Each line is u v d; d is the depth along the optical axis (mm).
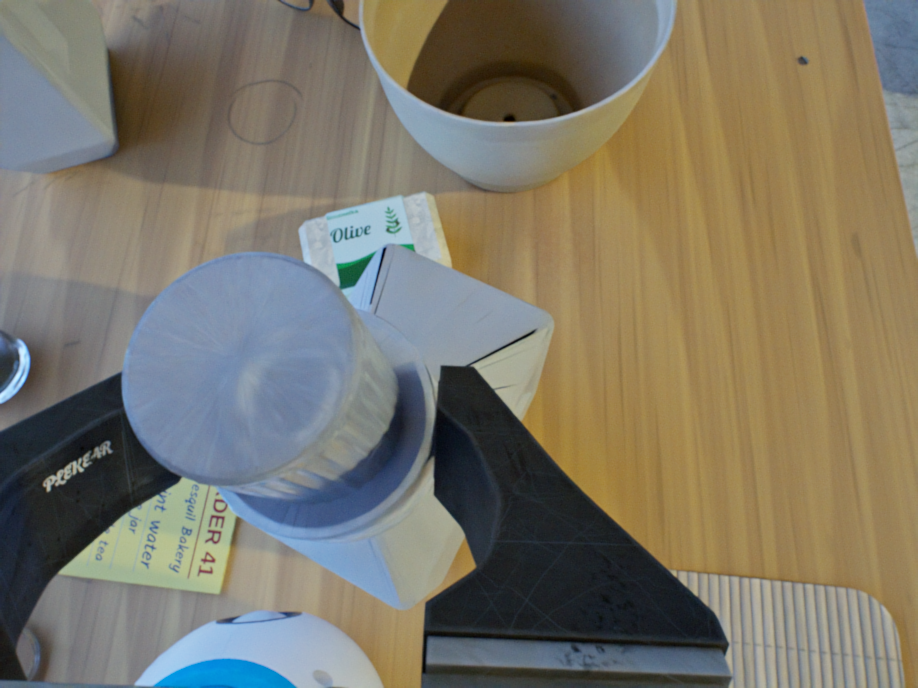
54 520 112
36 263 392
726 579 303
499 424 126
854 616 294
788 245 363
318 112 416
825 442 325
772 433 328
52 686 58
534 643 79
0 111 349
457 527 217
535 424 338
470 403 133
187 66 437
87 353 369
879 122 386
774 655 291
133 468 129
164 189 404
